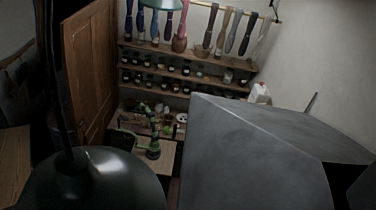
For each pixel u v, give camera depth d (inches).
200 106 48.17
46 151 127.94
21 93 96.81
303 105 60.13
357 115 38.04
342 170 39.54
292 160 26.56
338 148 30.51
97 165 16.15
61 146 107.44
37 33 102.80
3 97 85.35
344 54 44.46
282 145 28.92
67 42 62.23
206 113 44.84
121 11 96.69
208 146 37.51
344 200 35.65
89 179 13.77
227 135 36.56
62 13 288.67
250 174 28.81
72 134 103.39
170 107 128.84
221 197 29.03
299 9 70.06
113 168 16.66
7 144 80.27
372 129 32.45
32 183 14.67
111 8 91.83
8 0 80.91
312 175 23.66
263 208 24.58
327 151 28.16
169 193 124.43
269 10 92.72
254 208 25.25
